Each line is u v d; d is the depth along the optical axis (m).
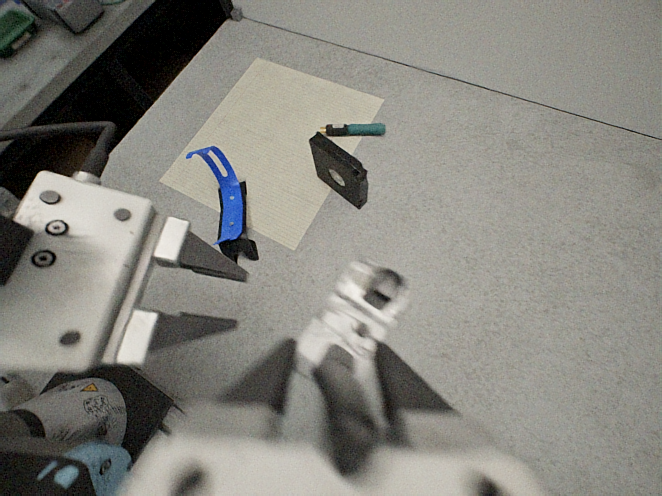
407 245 0.436
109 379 0.369
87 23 0.604
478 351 0.378
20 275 0.099
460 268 0.416
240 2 0.619
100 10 0.612
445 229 0.438
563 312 0.383
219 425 0.067
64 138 0.845
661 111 0.419
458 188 0.459
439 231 0.438
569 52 0.411
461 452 0.064
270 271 0.444
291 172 0.500
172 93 0.594
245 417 0.069
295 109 0.546
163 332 0.125
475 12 0.424
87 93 1.168
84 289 0.107
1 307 0.095
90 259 0.110
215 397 0.392
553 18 0.387
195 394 0.396
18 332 0.096
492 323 0.388
